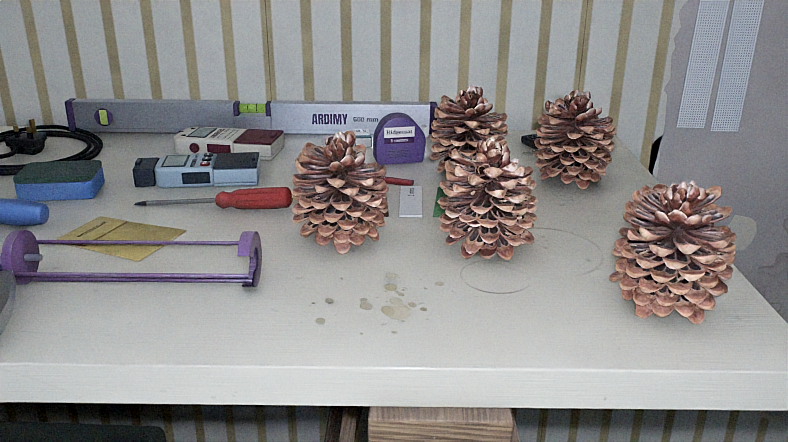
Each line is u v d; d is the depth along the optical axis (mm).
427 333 644
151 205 912
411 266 762
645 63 1211
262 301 694
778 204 1308
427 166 1051
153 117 1180
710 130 1255
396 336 639
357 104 1173
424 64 1216
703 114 1243
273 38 1201
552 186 979
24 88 1240
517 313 676
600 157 948
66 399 613
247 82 1231
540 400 607
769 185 1294
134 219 871
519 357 610
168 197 936
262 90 1237
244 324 656
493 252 765
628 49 1202
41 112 1257
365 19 1187
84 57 1218
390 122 1031
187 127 1187
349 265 763
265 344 627
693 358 610
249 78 1229
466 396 607
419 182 991
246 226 854
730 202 1308
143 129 1188
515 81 1225
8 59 1221
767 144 1264
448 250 797
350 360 605
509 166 731
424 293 709
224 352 615
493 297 703
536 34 1194
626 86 1226
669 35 1192
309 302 693
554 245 810
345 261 772
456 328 651
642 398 605
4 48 1213
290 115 1180
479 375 598
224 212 892
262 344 626
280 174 1017
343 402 610
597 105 1240
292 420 1515
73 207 905
